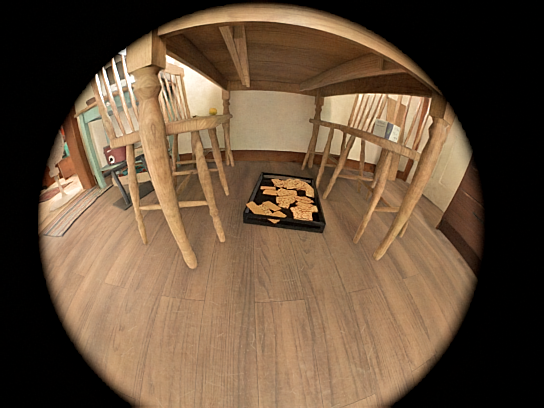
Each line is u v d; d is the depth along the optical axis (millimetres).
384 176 467
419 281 450
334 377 256
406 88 267
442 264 499
